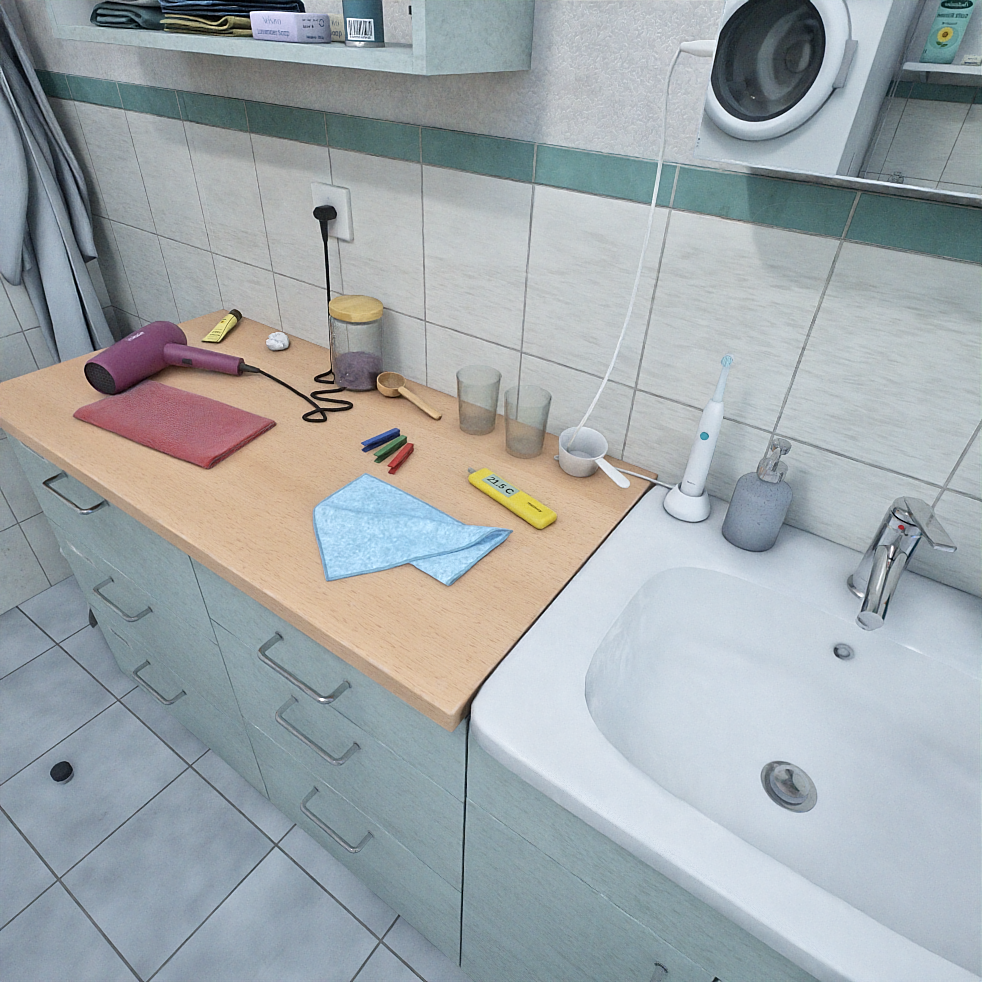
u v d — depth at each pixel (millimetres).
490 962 1002
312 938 1218
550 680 667
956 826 693
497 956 970
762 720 795
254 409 1093
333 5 931
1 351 1585
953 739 729
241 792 1439
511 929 882
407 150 966
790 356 788
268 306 1352
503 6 728
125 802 1412
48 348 1647
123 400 1082
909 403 736
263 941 1212
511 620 731
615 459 1009
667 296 841
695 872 522
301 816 1245
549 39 782
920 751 750
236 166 1203
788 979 555
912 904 631
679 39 704
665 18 702
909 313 695
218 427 1023
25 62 1305
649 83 742
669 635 863
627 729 769
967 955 592
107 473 930
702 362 857
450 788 776
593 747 607
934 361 702
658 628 853
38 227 1440
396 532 834
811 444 824
